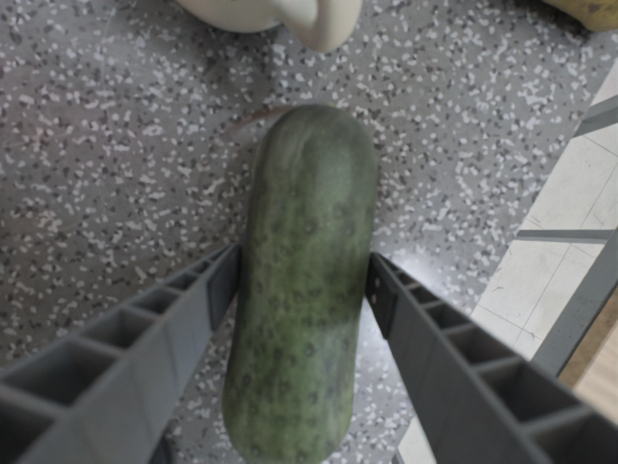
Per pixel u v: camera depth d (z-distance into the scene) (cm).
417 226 12.6
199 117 11.9
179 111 11.8
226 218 12.1
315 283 7.3
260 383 7.5
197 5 8.9
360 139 7.6
